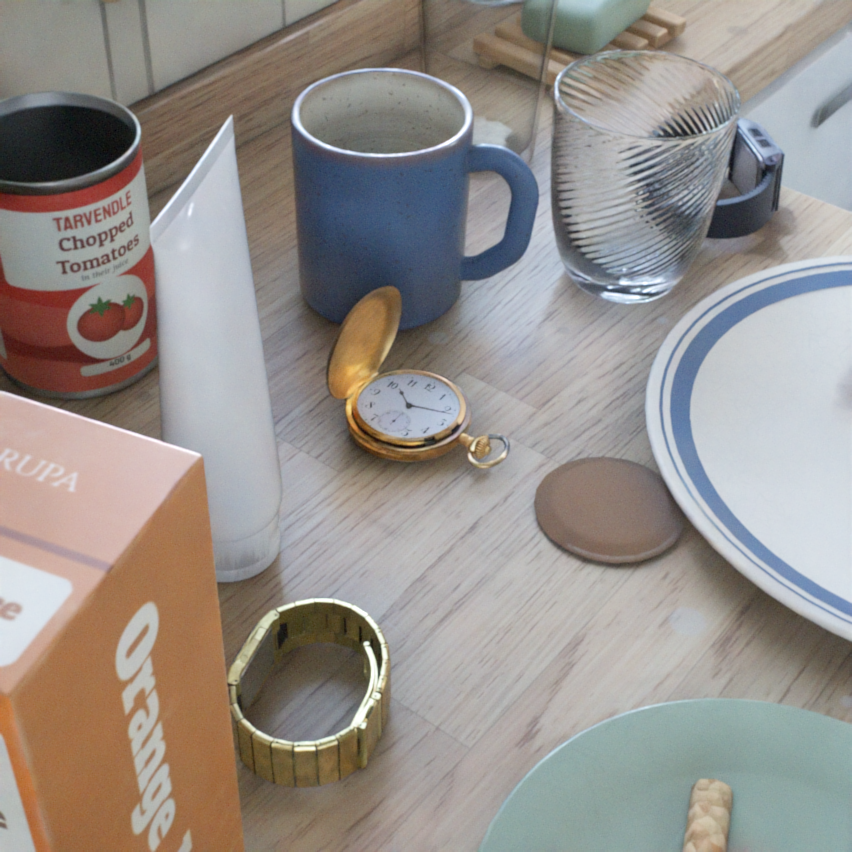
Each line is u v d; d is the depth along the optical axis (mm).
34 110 605
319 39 800
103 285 589
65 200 556
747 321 652
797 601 517
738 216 713
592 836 455
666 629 532
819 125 1026
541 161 784
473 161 623
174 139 740
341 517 572
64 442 298
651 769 472
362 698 504
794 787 471
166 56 720
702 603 542
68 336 598
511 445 607
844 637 508
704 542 567
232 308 472
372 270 635
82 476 290
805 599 518
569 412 624
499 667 516
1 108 597
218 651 335
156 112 721
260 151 784
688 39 901
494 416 621
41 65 658
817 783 471
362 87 658
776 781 472
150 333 627
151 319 625
